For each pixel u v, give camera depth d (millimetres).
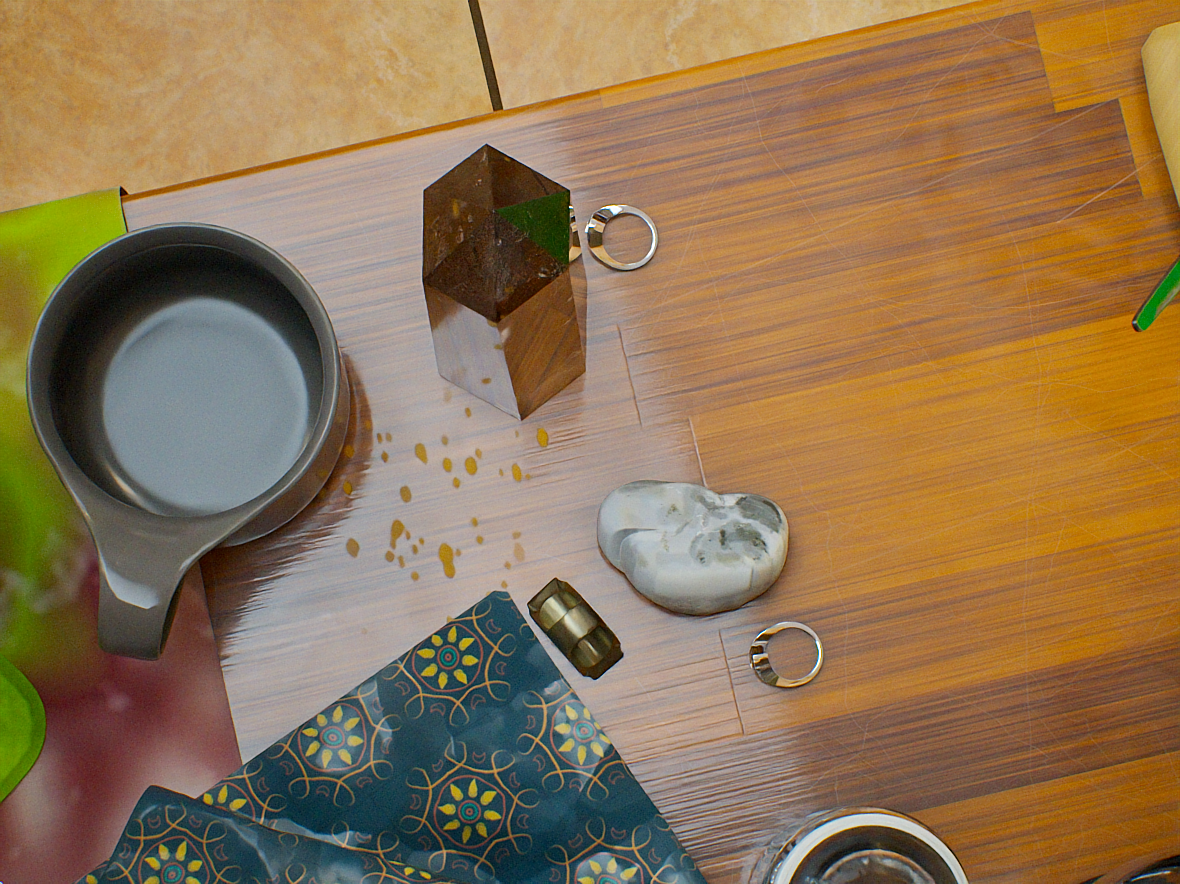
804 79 1061
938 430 1048
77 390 1039
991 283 1053
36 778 1036
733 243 1055
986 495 1045
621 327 1052
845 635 1040
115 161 1985
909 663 1039
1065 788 1034
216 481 1039
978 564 1043
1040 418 1048
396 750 1030
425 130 1061
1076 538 1044
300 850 1011
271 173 1058
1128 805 1034
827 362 1050
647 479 1046
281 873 1009
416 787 1028
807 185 1057
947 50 1062
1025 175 1057
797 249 1055
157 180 1984
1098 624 1040
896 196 1057
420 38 1994
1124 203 1056
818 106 1060
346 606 1042
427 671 1035
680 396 1049
